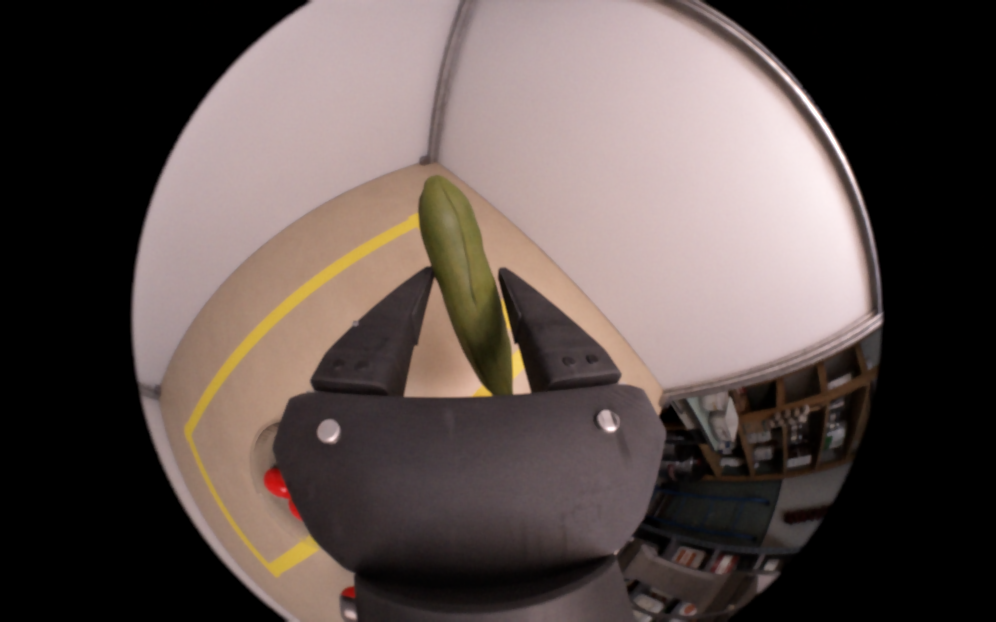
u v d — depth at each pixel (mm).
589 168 366
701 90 115
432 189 99
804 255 122
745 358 314
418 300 93
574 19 119
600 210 415
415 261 479
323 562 146
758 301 246
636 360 577
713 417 648
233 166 126
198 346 175
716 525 610
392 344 64
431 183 100
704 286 335
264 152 181
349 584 138
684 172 243
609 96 231
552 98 295
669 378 535
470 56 281
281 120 158
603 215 417
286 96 119
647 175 297
